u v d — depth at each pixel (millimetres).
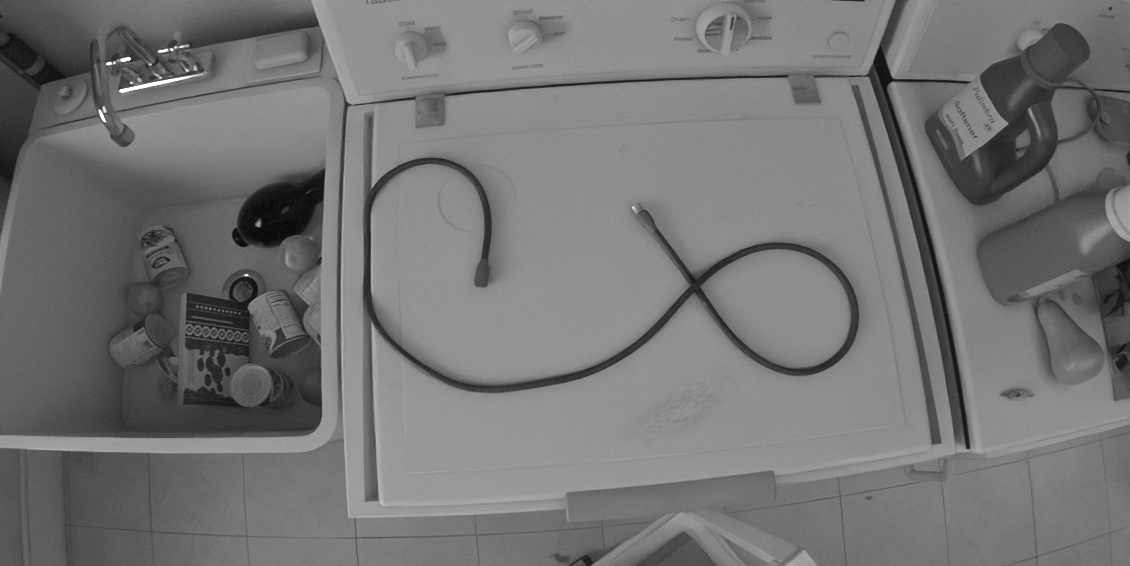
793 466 631
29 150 842
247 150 986
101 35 659
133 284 1072
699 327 673
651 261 694
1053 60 516
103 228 1033
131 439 713
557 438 645
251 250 1118
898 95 765
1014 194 724
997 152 665
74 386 916
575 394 657
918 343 681
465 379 663
